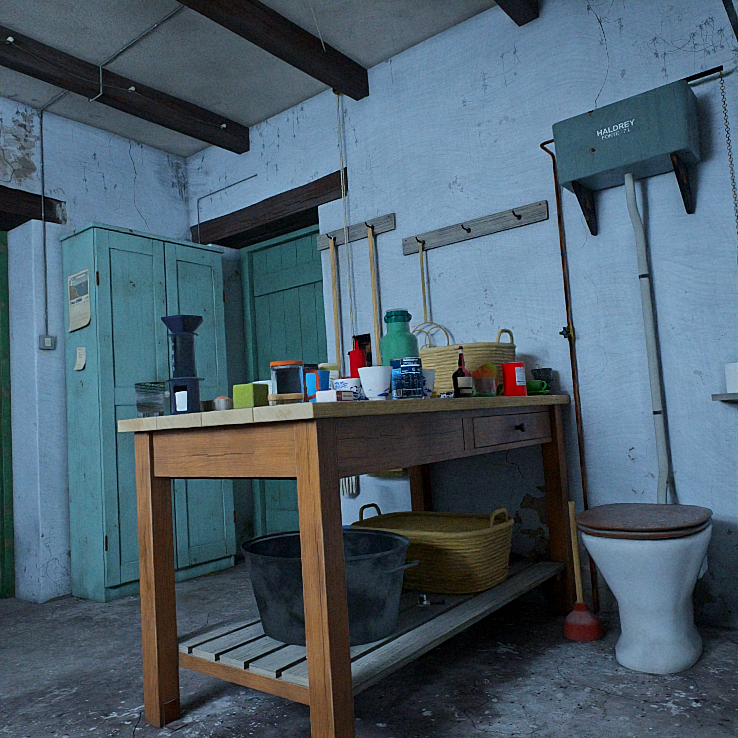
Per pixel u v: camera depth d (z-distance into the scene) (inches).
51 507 127.68
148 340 133.75
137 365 131.13
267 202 144.07
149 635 69.53
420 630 70.19
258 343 160.21
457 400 72.72
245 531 155.54
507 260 107.53
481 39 111.64
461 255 112.93
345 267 129.31
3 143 127.40
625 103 87.93
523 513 104.76
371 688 74.75
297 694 59.62
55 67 112.21
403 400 64.30
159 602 69.58
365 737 63.31
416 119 119.64
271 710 70.72
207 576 137.82
